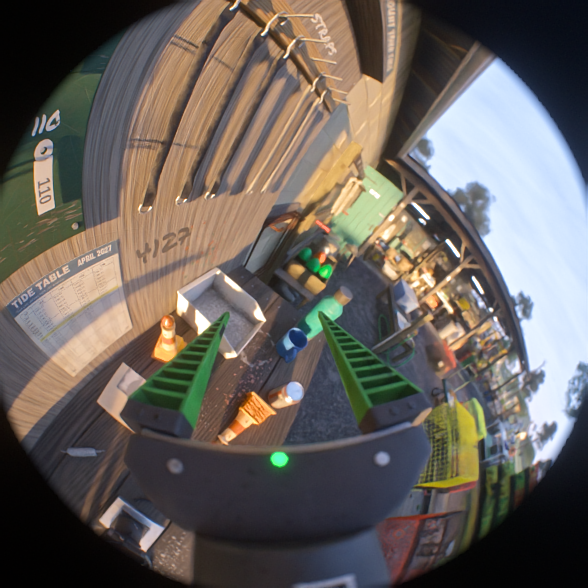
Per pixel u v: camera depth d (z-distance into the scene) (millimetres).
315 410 1473
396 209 3896
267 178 476
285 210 1134
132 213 196
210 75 112
